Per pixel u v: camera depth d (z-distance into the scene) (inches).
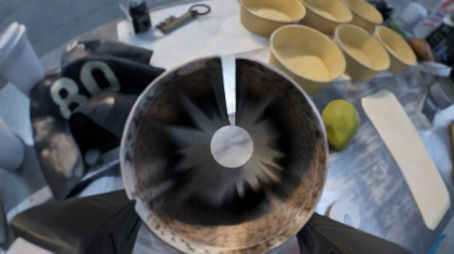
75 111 6.96
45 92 7.38
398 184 14.83
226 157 11.95
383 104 16.95
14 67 5.46
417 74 21.31
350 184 13.59
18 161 7.32
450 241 59.12
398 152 15.68
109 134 10.38
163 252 9.51
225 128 12.46
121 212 2.06
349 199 13.23
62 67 7.18
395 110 17.24
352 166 14.07
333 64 15.17
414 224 14.19
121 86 10.67
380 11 21.32
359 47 18.32
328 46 14.86
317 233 2.98
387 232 13.30
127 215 2.25
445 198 16.04
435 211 15.15
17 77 6.19
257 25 14.52
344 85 16.38
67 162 8.75
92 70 8.57
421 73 21.82
